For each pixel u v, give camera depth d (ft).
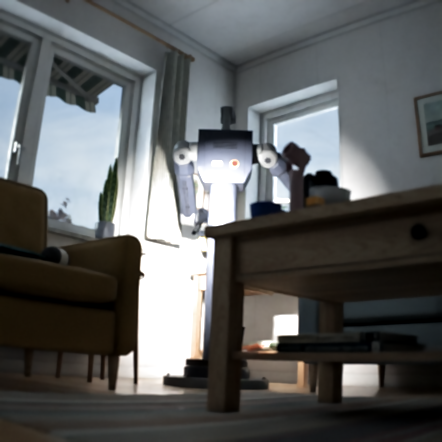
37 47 10.602
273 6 11.887
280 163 10.023
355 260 3.799
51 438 2.468
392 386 9.902
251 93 14.058
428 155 10.376
